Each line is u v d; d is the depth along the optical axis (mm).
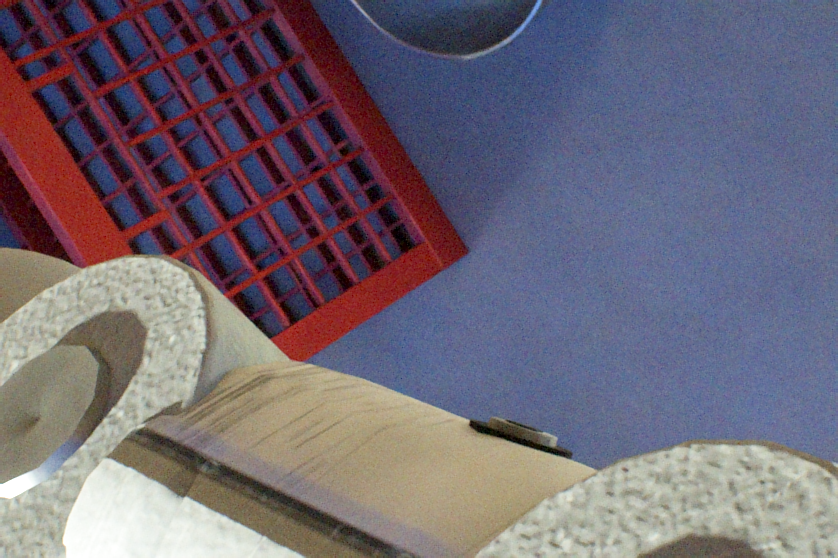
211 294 91
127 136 1701
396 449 80
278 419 84
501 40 1343
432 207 1576
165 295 93
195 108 1478
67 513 87
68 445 90
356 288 1502
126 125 1699
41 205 1376
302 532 78
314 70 1559
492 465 77
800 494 66
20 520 89
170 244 1729
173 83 1660
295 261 1483
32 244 1775
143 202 1729
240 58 1619
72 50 1700
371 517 77
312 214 1509
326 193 1621
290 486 80
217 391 88
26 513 89
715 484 68
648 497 69
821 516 65
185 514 82
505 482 76
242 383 88
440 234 1570
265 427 84
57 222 1374
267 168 1640
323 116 1601
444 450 79
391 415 83
